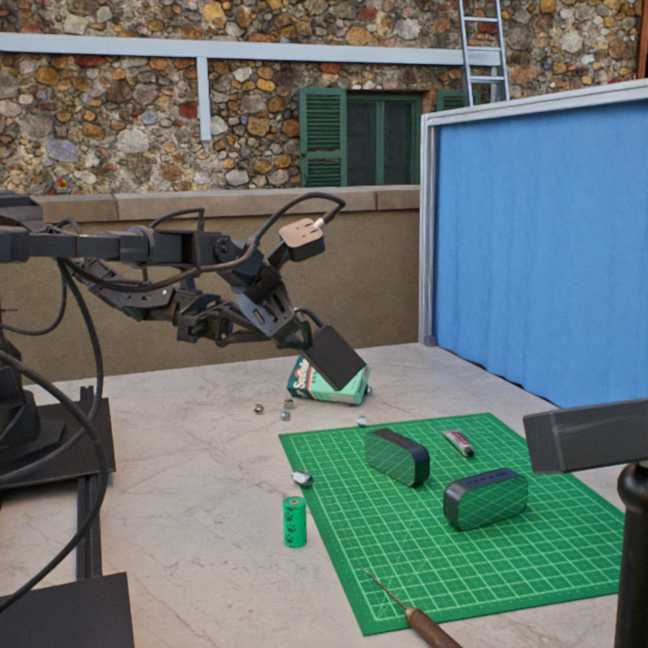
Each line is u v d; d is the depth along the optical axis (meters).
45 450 1.193
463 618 0.789
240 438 1.324
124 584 0.807
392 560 0.904
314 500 1.068
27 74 5.519
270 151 6.260
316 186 6.340
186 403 1.525
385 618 0.790
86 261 0.996
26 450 1.175
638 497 0.326
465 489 0.959
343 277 2.167
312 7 6.091
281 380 1.674
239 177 6.207
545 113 1.423
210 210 1.970
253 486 1.125
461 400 1.510
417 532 0.971
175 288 1.002
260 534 0.979
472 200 1.725
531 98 1.400
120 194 2.136
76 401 1.443
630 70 7.274
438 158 1.879
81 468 1.121
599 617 0.790
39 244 0.614
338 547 0.937
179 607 0.821
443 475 1.145
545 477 1.131
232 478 1.155
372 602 0.819
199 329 0.963
